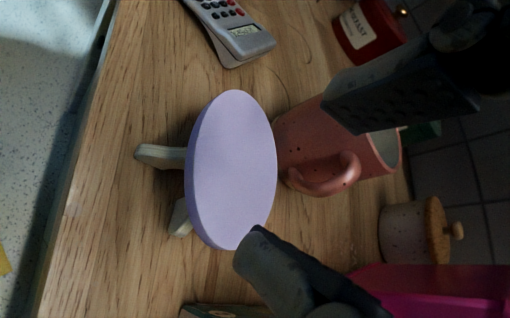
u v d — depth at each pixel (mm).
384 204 257
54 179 1056
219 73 231
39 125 1113
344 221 222
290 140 188
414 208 202
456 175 234
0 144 1044
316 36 326
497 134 186
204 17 229
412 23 338
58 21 1317
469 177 215
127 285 152
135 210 170
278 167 204
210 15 229
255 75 246
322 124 161
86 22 1360
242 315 127
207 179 126
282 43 285
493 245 163
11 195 991
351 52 335
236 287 168
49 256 157
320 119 163
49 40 1264
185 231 159
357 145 135
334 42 344
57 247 150
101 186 169
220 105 146
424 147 295
